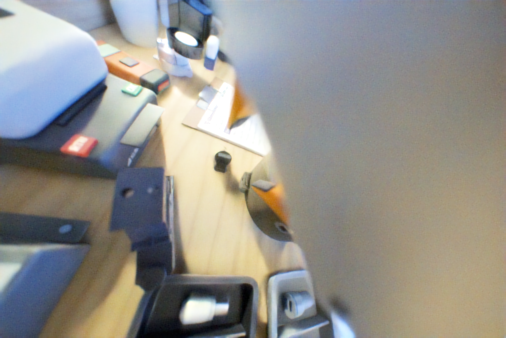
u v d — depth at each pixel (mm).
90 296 115
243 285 174
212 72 366
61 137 108
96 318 111
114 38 258
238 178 251
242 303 164
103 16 252
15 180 122
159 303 132
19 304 76
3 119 80
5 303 69
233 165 259
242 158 277
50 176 136
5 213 110
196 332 128
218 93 329
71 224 127
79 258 114
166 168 198
